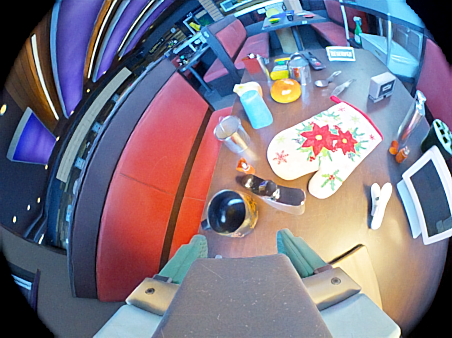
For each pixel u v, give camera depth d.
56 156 2.284
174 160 0.742
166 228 0.693
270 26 0.871
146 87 0.572
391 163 0.154
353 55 0.259
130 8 0.832
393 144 0.146
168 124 0.693
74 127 2.920
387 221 0.128
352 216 0.178
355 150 0.200
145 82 0.559
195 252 0.090
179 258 0.079
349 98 0.255
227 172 0.369
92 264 0.304
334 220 0.196
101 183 0.420
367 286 0.092
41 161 1.081
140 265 0.502
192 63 1.509
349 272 0.128
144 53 5.238
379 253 0.115
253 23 1.559
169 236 0.751
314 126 0.265
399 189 0.126
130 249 0.477
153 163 0.628
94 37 0.903
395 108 0.160
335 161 0.219
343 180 0.203
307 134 0.265
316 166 0.238
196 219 0.709
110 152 0.457
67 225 3.155
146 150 0.591
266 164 0.319
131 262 0.464
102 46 1.368
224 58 1.313
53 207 2.567
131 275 0.442
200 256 0.101
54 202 2.667
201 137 1.008
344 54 0.281
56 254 0.248
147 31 3.347
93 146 0.381
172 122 0.715
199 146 0.993
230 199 0.313
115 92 4.715
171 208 0.733
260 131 0.369
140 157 0.564
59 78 0.647
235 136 0.321
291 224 0.237
